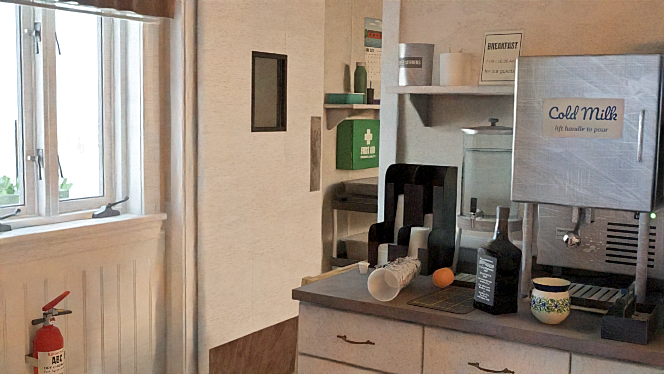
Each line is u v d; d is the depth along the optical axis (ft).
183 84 10.633
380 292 6.772
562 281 6.142
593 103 6.173
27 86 9.494
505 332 5.941
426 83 8.189
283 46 12.236
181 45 10.557
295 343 13.118
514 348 6.015
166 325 11.201
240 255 11.681
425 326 6.437
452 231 8.152
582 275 7.756
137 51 10.454
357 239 15.172
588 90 6.188
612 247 7.009
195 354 11.209
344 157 14.803
